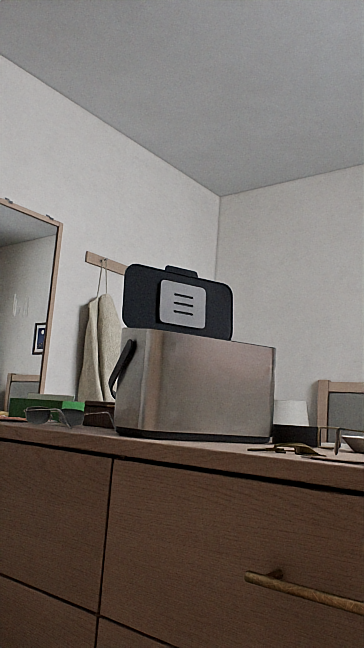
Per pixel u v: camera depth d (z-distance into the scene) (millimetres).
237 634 611
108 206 3041
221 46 2350
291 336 3407
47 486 853
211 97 2732
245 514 631
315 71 2471
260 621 597
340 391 3095
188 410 827
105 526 764
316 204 3463
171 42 2348
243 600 614
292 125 2936
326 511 573
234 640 612
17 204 2556
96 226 2960
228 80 2584
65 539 807
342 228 3322
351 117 2818
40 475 868
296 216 3539
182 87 2666
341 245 3306
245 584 615
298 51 2345
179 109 2861
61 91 2776
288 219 3572
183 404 823
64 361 2740
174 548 684
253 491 630
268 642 587
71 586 782
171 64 2496
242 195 3843
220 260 3862
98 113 2959
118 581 730
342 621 544
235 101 2751
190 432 825
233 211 3867
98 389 2633
